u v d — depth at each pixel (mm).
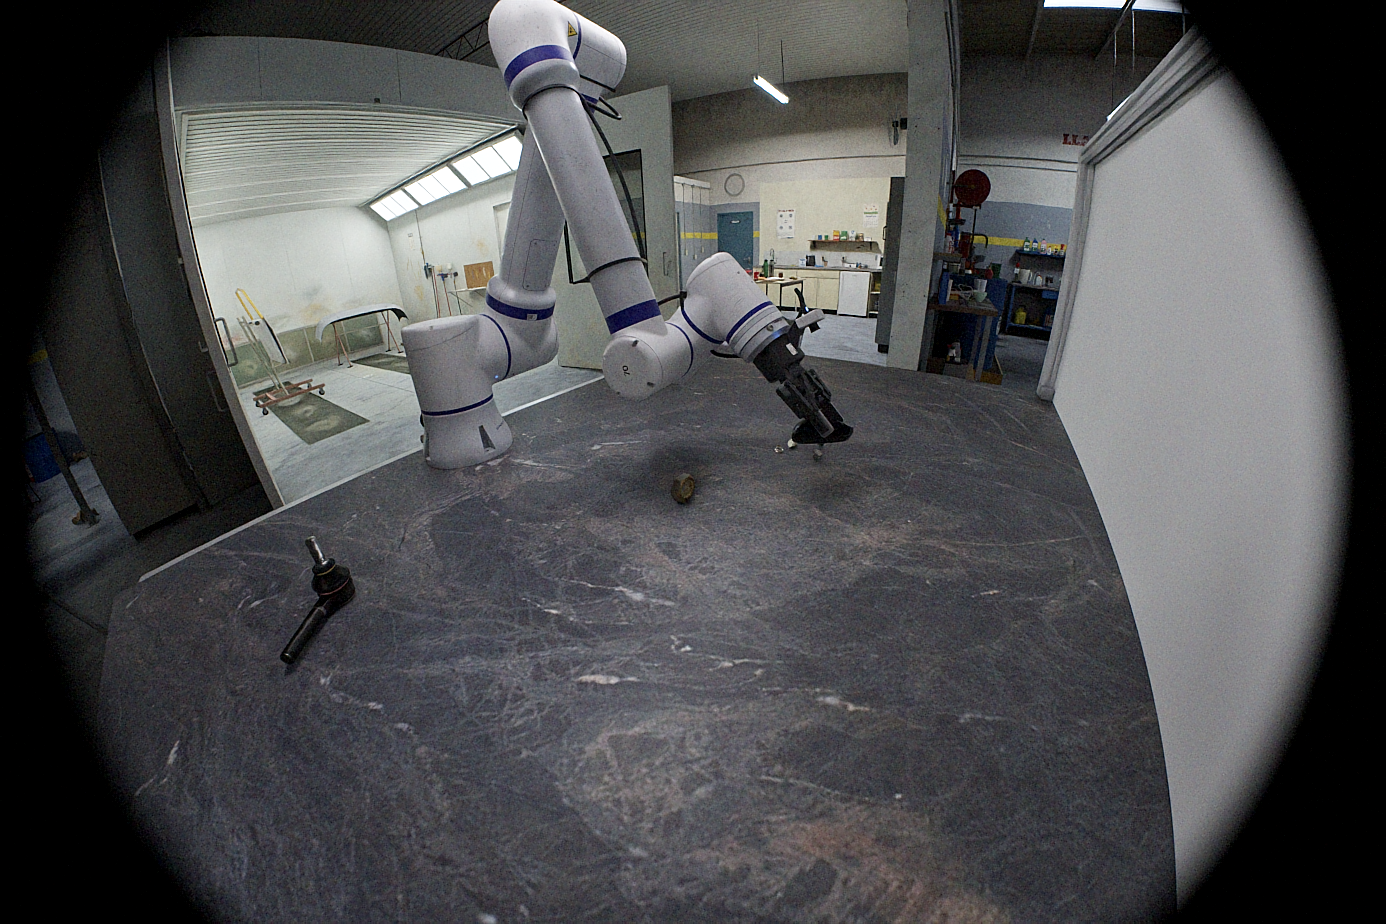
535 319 889
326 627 444
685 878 242
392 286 7179
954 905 202
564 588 517
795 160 7585
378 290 6975
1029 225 5925
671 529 623
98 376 1528
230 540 600
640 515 659
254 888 187
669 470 787
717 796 295
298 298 5833
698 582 521
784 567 538
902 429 917
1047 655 373
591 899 228
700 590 508
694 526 628
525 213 750
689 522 637
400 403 4053
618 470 795
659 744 338
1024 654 380
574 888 234
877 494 682
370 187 5097
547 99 513
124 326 1570
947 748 308
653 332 623
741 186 8428
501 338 859
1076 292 951
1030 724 311
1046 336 6452
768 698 374
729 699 375
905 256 2668
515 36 472
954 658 390
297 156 3135
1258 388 238
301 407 4259
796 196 7929
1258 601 197
